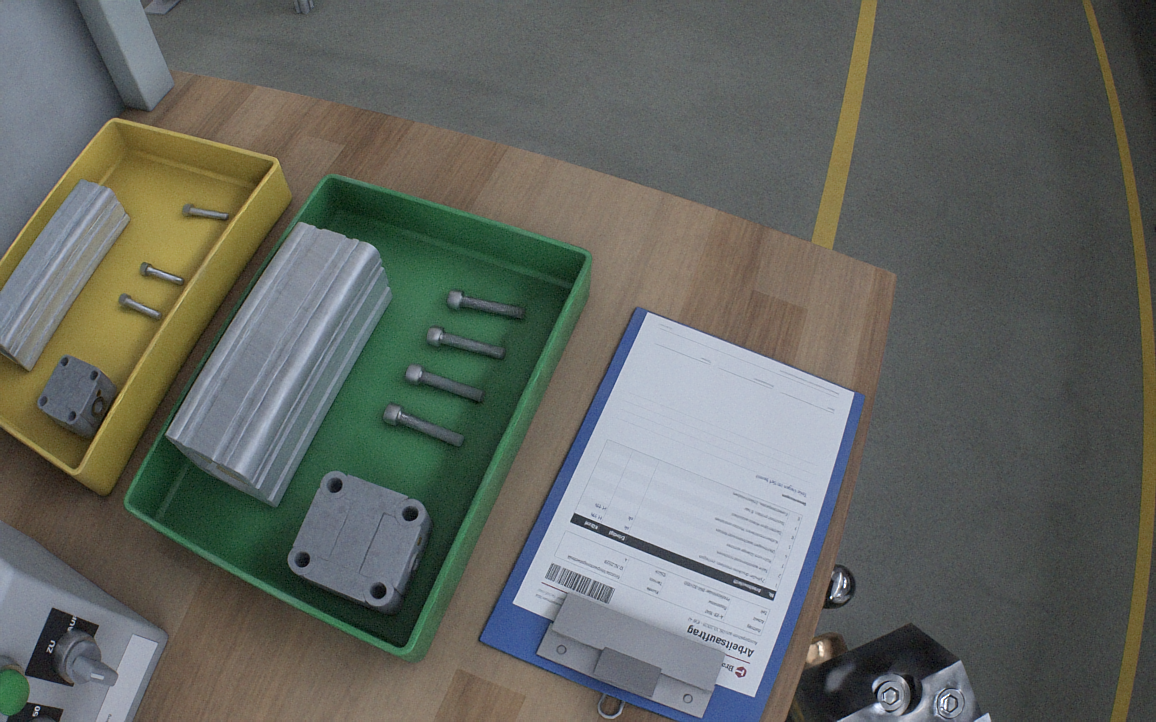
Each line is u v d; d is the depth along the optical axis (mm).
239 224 505
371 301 479
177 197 561
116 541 437
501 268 529
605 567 438
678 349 504
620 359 501
